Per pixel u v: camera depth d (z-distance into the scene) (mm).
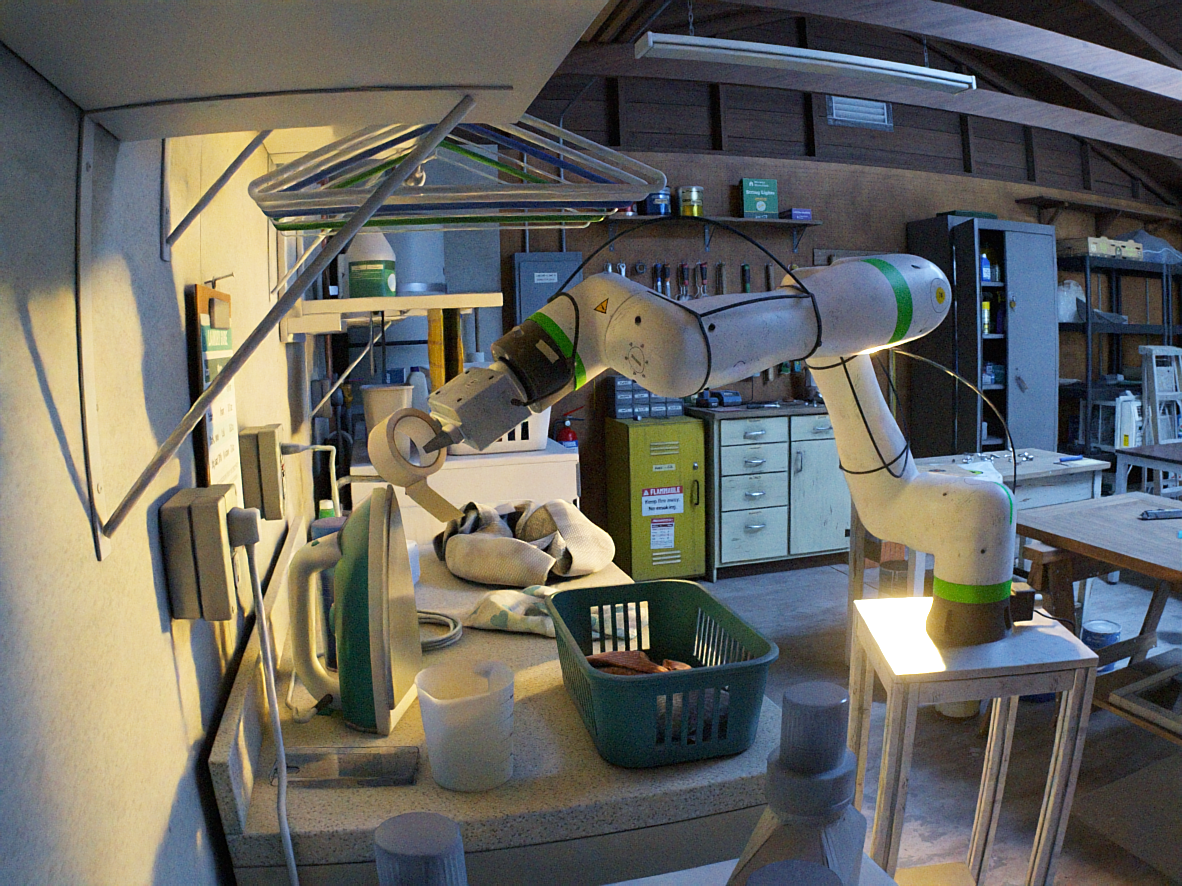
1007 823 2036
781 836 524
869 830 2118
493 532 1584
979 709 2719
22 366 383
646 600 1101
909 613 1467
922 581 2872
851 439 1404
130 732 509
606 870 775
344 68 461
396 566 933
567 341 1007
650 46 2399
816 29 5008
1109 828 1898
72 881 353
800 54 2515
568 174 4643
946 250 4807
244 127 567
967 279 4558
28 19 307
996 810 1540
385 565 907
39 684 367
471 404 951
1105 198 5619
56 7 301
